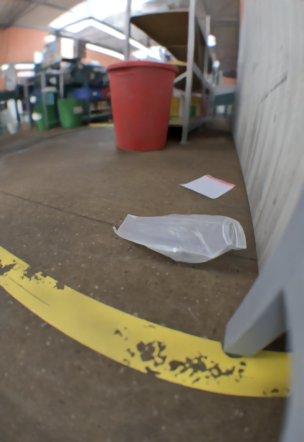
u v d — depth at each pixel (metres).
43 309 0.258
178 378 0.190
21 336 0.210
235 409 0.145
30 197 0.584
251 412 0.136
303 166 0.221
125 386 0.178
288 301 0.100
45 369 0.178
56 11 3.979
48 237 0.414
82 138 1.537
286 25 0.218
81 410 0.141
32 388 0.148
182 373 0.196
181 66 1.144
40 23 4.362
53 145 1.334
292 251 0.114
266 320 0.143
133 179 0.725
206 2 5.034
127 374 0.192
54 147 1.265
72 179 0.719
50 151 1.159
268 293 0.136
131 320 0.262
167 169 0.839
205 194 0.638
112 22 6.413
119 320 0.261
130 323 0.258
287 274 0.113
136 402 0.161
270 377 0.174
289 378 0.164
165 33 1.327
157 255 0.387
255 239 0.419
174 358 0.214
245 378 0.181
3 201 0.556
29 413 0.114
